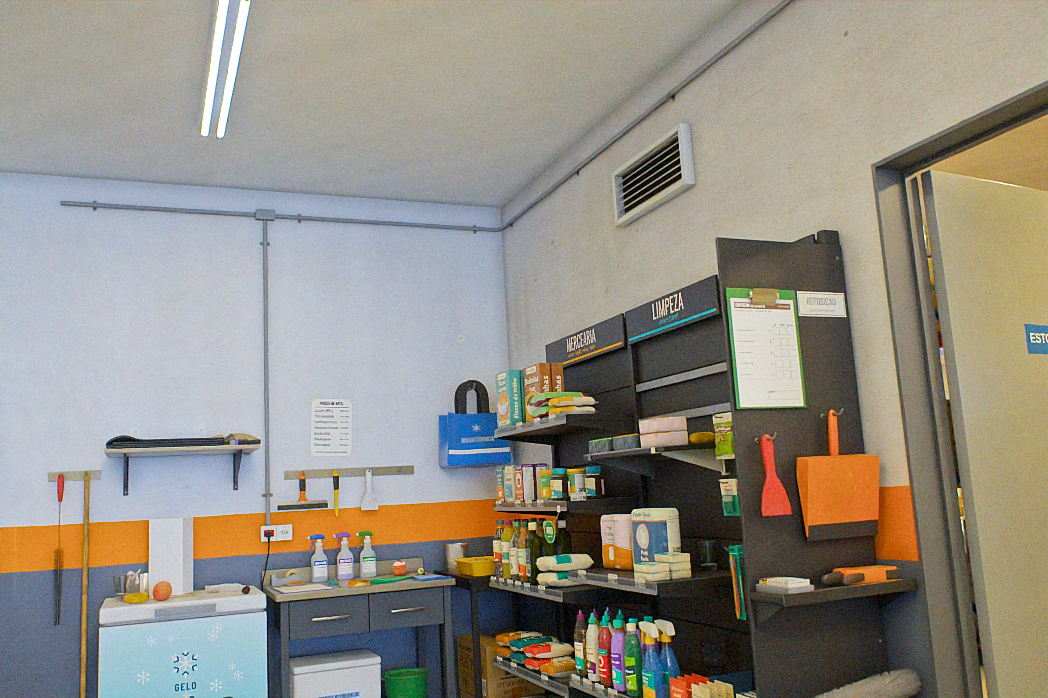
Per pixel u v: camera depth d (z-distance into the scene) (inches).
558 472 142.56
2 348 163.49
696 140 132.80
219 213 181.80
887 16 98.23
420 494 188.96
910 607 94.41
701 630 127.52
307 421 182.50
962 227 101.86
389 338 192.09
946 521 94.69
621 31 129.44
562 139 168.59
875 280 99.57
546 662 145.09
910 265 99.21
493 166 180.60
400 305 194.28
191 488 171.91
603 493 144.71
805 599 87.23
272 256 185.40
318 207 190.92
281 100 145.39
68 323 168.45
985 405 98.51
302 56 131.38
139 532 167.13
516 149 172.26
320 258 189.23
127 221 175.58
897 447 96.36
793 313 98.97
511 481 159.06
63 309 168.52
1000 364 101.03
